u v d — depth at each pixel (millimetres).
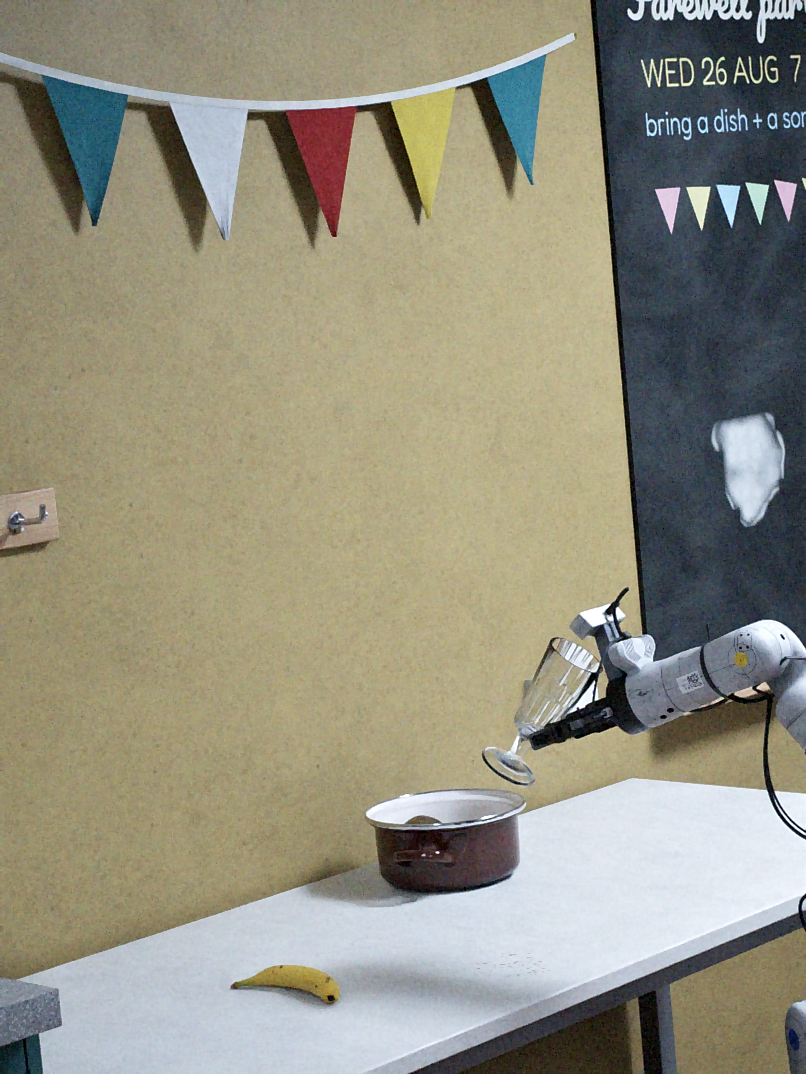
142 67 3714
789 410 4791
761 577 4736
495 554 4248
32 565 3585
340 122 3950
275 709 3908
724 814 4134
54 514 3587
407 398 4100
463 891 3800
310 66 3946
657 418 4521
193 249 3785
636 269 4477
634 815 4184
